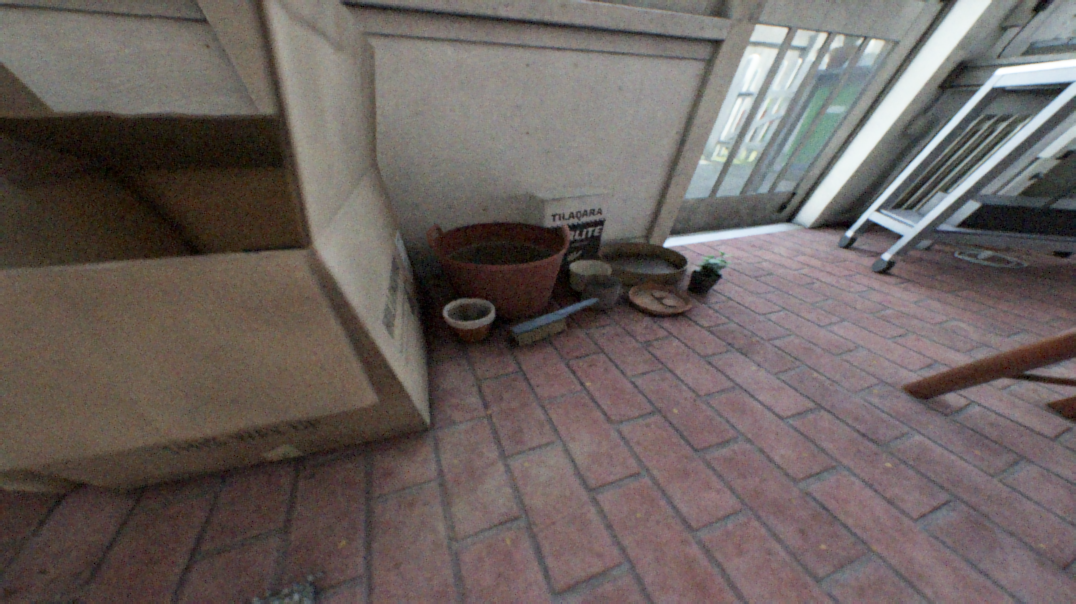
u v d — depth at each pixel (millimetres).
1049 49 1012
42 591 375
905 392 665
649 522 447
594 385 669
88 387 267
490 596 377
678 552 417
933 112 1300
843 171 1419
